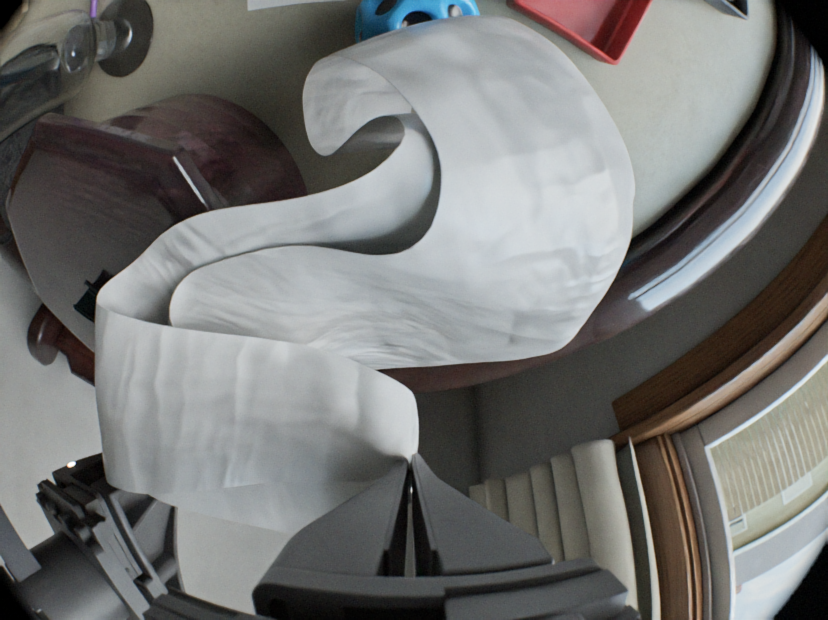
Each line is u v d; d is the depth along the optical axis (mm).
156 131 104
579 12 127
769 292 259
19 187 78
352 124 148
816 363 184
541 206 77
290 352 115
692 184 194
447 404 803
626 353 488
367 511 67
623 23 122
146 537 113
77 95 153
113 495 93
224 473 105
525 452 615
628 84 154
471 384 352
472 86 70
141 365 91
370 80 131
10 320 346
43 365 335
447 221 70
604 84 158
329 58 99
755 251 297
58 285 124
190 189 92
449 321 156
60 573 52
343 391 116
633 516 334
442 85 69
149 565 95
